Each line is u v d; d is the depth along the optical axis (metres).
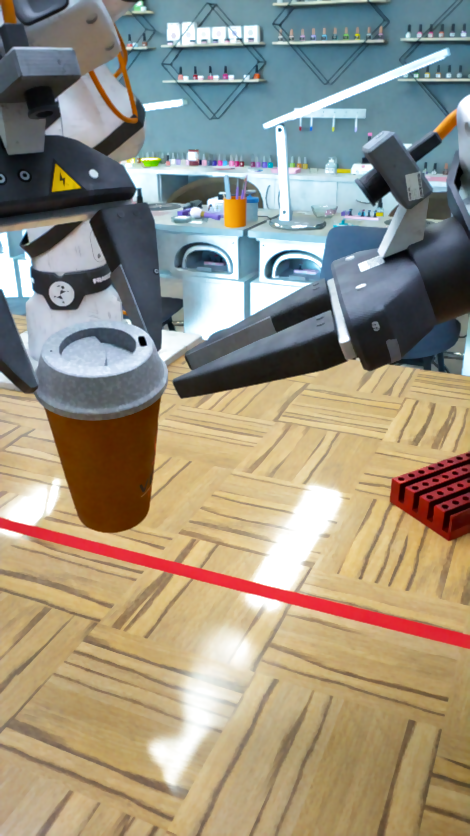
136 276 0.434
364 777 0.445
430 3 4.095
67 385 0.376
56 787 0.439
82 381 0.373
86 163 0.423
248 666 0.533
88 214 0.431
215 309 2.693
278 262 2.557
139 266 0.437
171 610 0.591
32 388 0.382
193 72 4.815
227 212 2.530
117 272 0.434
